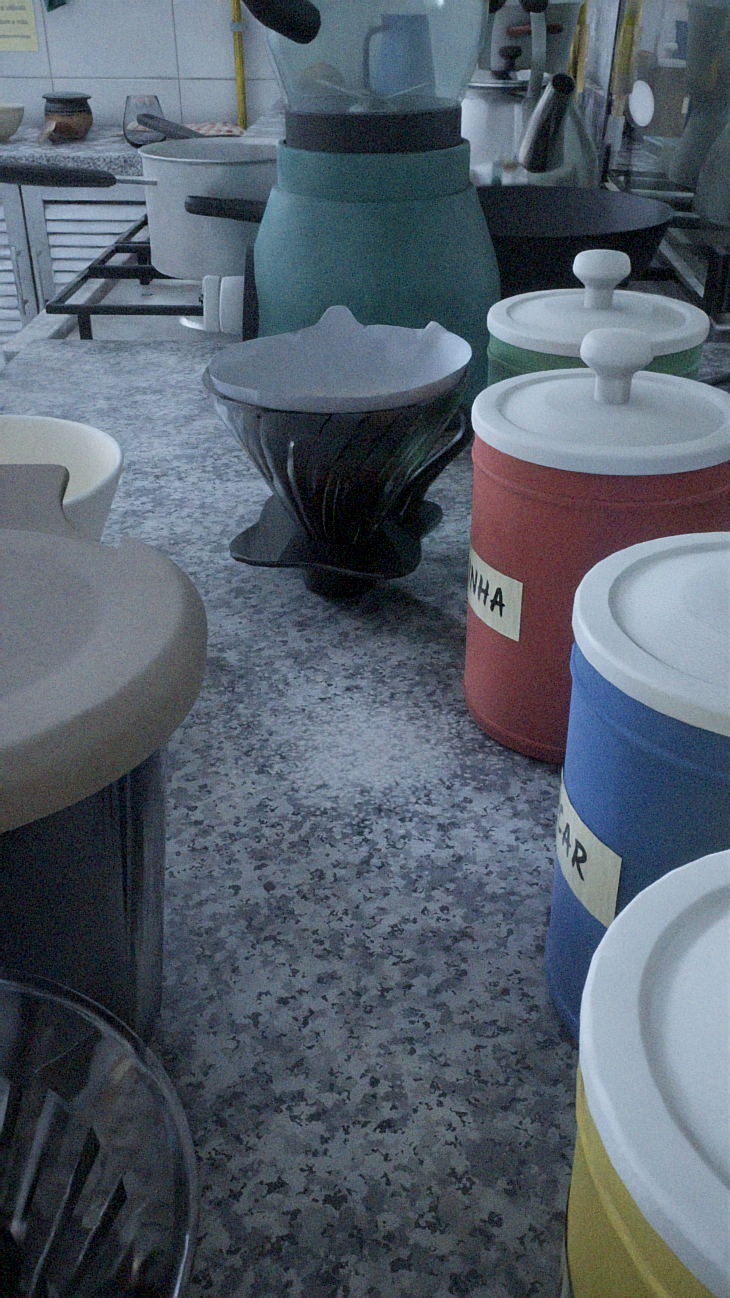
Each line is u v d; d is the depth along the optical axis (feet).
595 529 1.242
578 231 3.618
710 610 0.888
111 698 0.754
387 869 1.247
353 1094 0.999
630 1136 0.500
